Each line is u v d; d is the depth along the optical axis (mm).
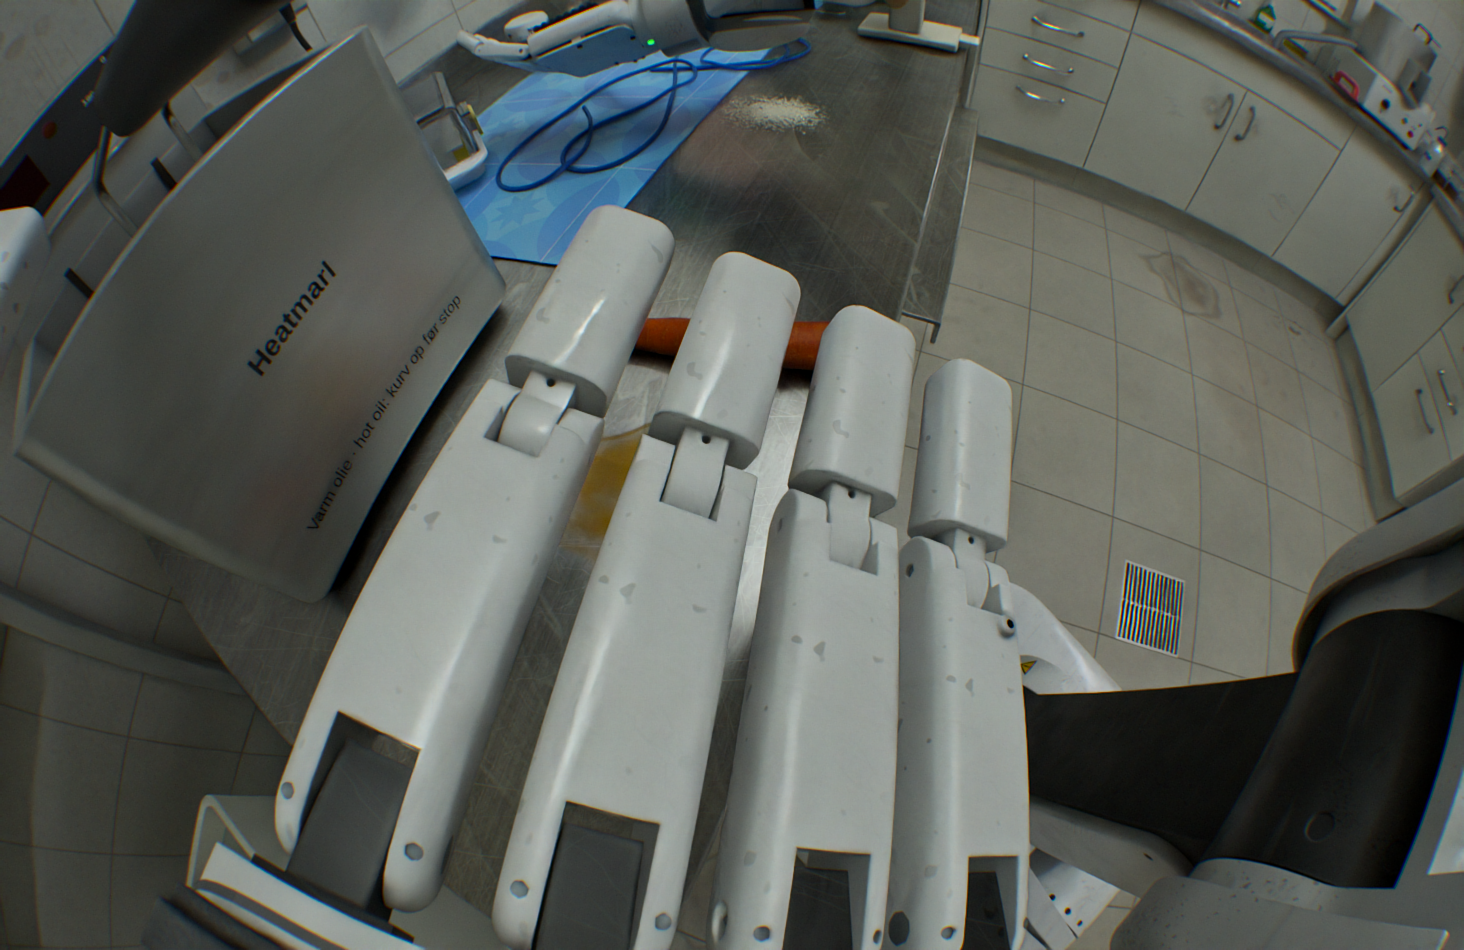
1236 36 736
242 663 228
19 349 145
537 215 357
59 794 168
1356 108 625
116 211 84
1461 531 77
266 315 157
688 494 59
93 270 156
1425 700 64
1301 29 733
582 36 300
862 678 51
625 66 475
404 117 182
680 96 422
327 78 135
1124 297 1404
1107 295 1410
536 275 329
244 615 242
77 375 80
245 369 155
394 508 263
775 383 68
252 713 495
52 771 168
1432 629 75
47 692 186
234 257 133
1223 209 1272
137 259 92
